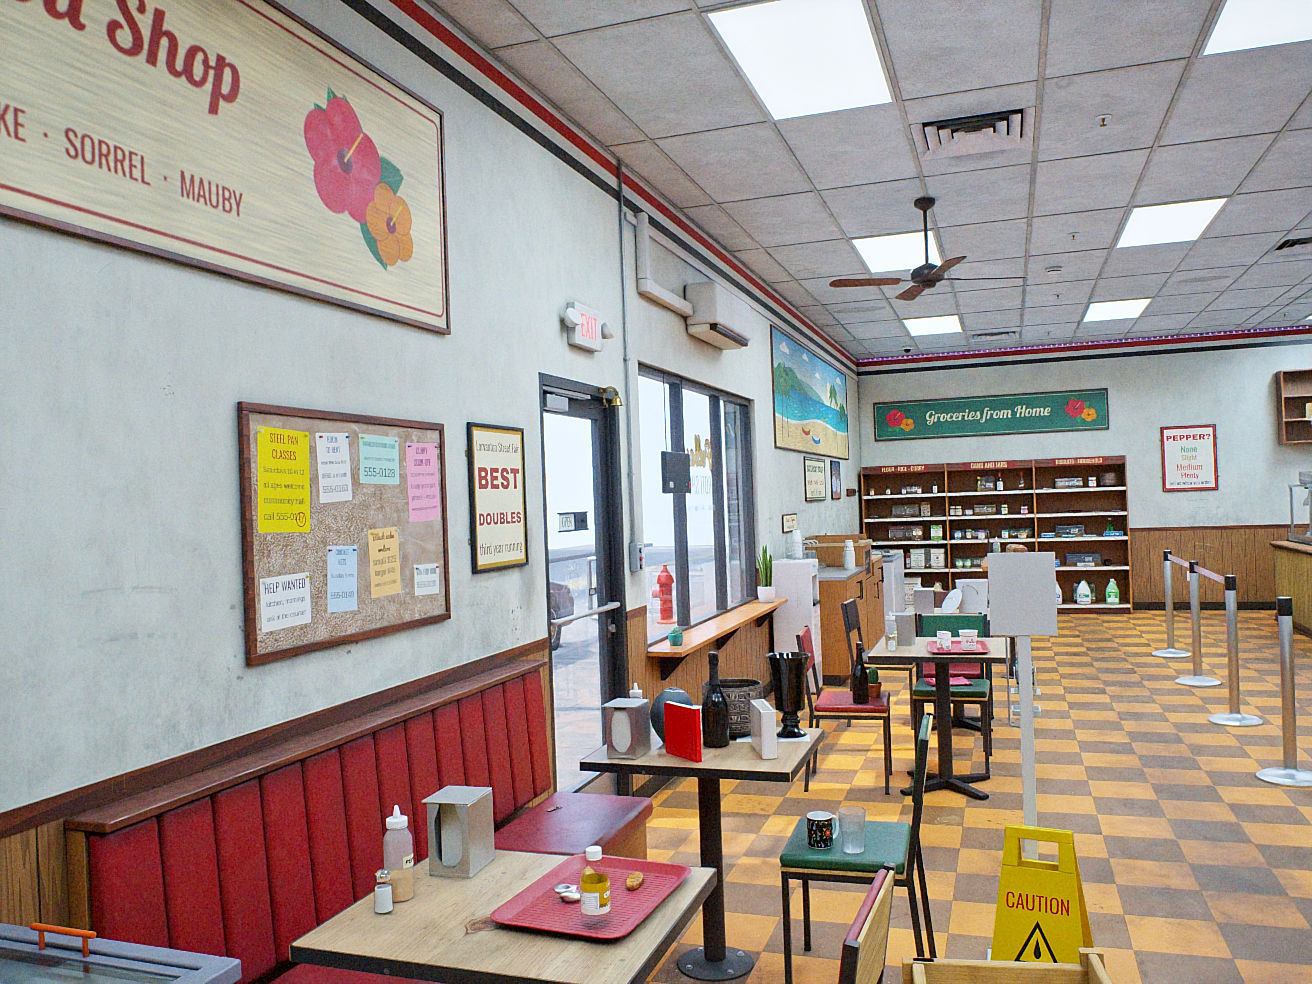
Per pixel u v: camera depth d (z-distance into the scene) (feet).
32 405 6.803
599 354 16.477
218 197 8.463
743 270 25.930
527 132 14.239
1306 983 10.357
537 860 7.886
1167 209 21.887
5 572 6.572
